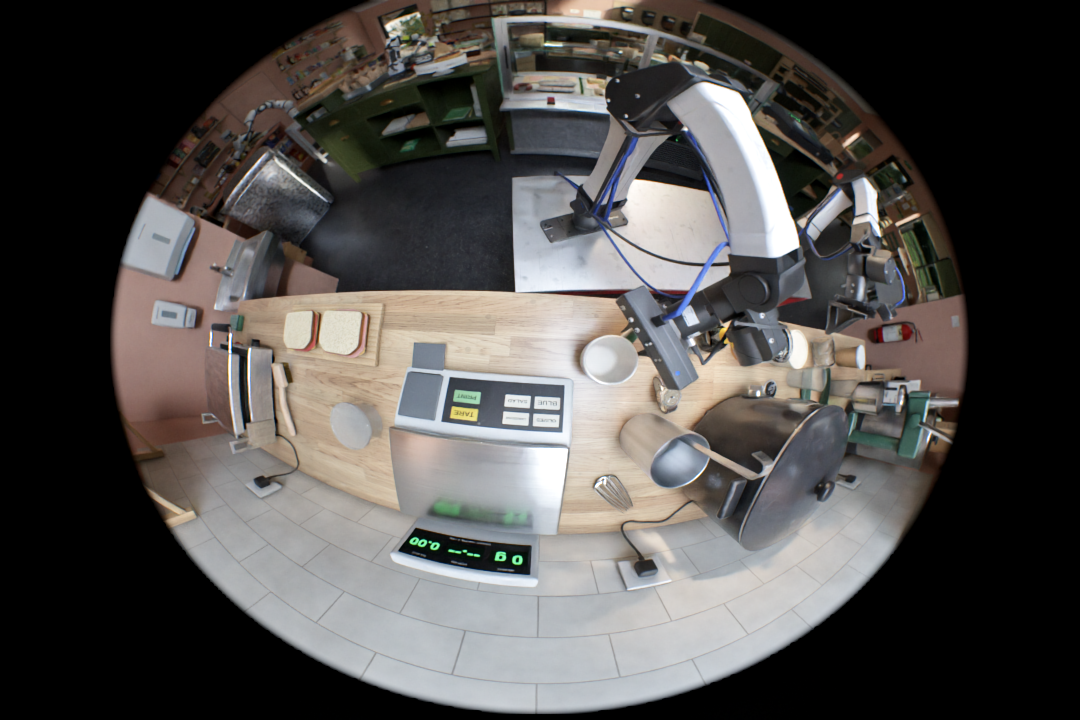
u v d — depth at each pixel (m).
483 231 1.417
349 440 0.433
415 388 0.388
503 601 0.195
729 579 0.165
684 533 0.359
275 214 0.993
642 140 0.188
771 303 0.158
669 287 0.496
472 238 1.414
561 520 0.417
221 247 0.414
